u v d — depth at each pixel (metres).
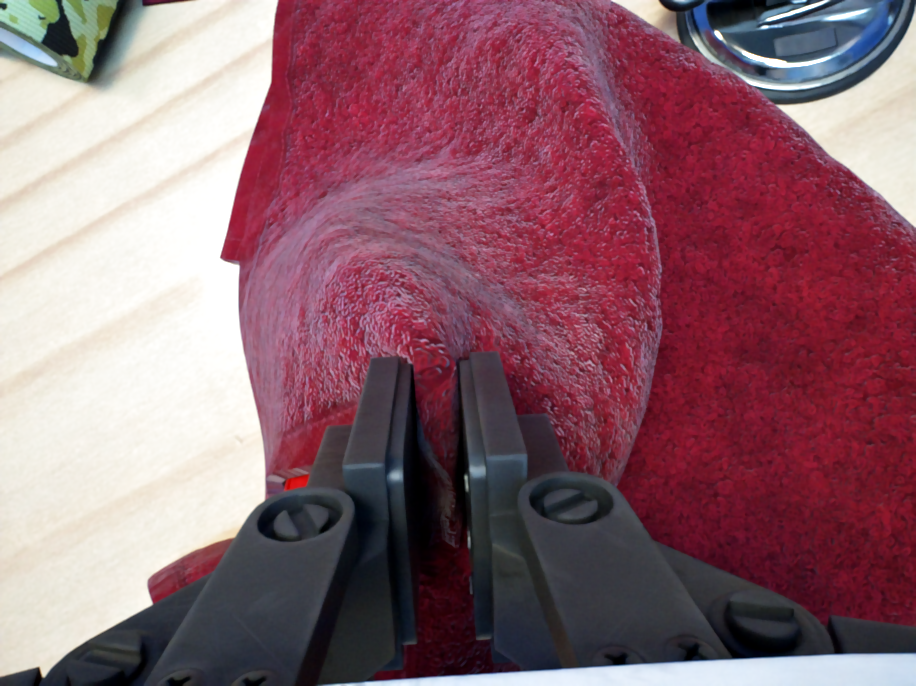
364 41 0.244
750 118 0.208
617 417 0.137
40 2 0.255
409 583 0.083
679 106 0.214
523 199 0.185
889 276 0.181
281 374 0.156
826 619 0.164
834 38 0.211
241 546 0.065
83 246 0.283
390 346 0.115
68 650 0.251
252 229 0.251
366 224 0.161
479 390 0.095
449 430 0.107
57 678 0.056
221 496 0.247
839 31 0.211
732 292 0.205
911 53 0.214
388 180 0.212
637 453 0.203
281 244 0.233
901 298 0.178
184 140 0.280
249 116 0.274
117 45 0.298
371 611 0.073
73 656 0.059
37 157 0.298
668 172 0.217
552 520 0.070
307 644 0.053
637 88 0.216
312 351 0.138
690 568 0.067
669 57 0.215
